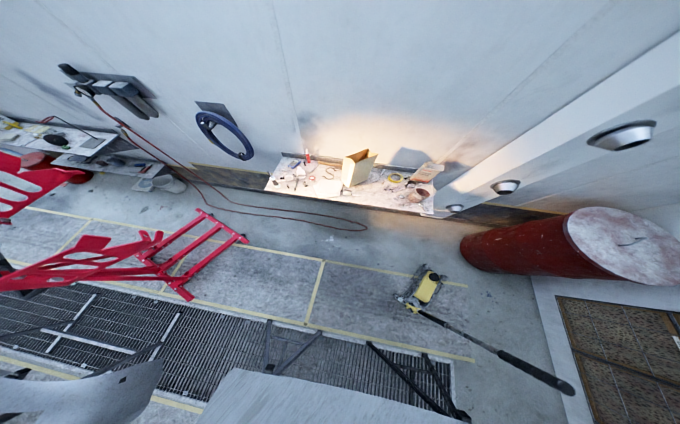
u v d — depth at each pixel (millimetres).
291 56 627
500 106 665
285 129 994
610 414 1054
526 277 1639
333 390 691
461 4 443
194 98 891
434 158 1011
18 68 903
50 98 1093
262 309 1530
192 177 2032
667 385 903
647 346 999
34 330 1277
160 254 1774
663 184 900
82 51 749
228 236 1862
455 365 1339
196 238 1852
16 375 719
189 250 1676
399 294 1578
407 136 888
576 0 408
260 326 1527
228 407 690
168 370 1391
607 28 440
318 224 1910
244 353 1438
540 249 1098
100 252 696
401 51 557
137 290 1614
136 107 967
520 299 1551
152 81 835
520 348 1385
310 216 1969
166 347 1431
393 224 1912
